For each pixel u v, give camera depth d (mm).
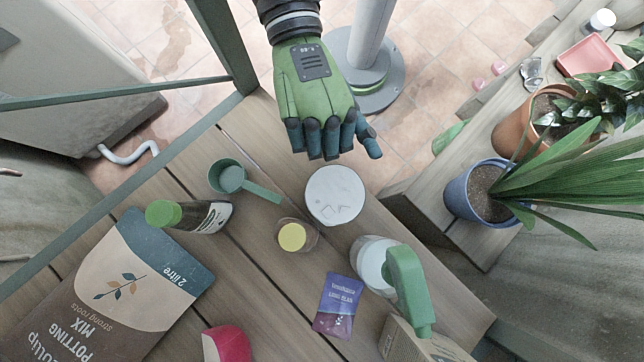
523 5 1579
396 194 878
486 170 592
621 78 405
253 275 442
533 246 623
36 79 793
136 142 1266
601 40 794
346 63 1266
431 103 1413
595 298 426
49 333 367
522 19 1558
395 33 1480
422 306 242
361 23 996
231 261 444
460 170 715
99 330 371
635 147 297
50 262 425
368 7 912
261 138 488
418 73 1444
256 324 428
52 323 366
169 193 458
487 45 1507
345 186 349
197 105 1322
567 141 449
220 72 1364
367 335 436
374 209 477
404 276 247
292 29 237
